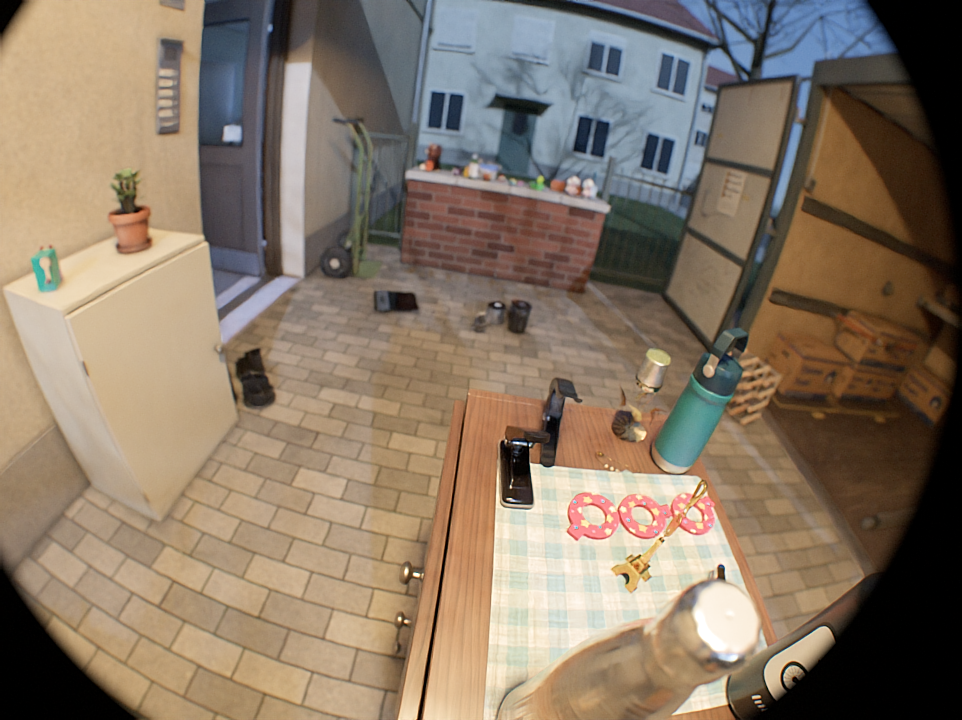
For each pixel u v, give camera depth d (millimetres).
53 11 584
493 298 3009
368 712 638
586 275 3285
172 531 971
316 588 938
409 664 271
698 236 2993
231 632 748
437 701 225
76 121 805
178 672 598
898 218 1797
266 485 1243
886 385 2013
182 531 983
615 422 597
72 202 871
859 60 1216
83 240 946
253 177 2463
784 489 1378
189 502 1089
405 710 229
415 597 966
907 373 2128
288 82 2275
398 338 2305
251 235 2653
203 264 1153
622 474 489
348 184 3480
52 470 833
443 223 3252
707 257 2834
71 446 904
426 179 3082
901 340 1837
